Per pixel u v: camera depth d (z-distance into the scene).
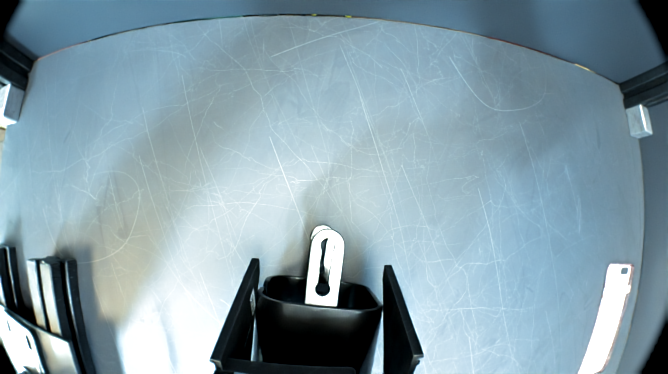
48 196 0.209
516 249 0.243
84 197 0.214
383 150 0.239
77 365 0.160
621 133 0.272
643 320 0.225
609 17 0.160
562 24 0.205
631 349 0.230
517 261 0.242
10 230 0.198
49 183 0.210
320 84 0.239
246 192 0.227
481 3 0.208
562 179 0.254
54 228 0.207
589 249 0.252
